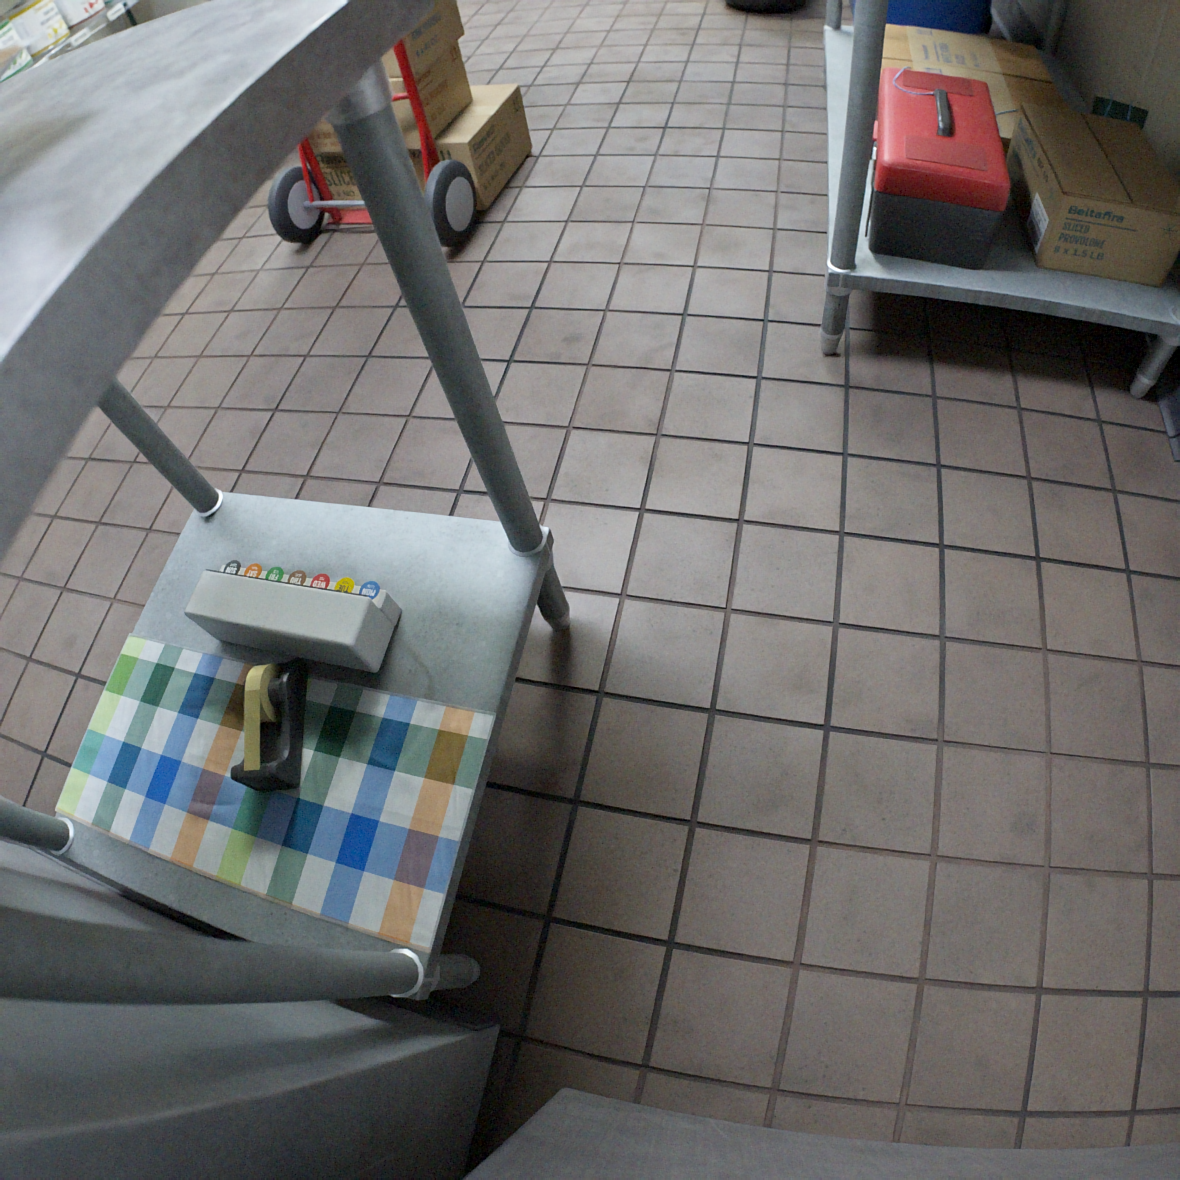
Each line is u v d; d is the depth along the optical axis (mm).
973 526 1059
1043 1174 432
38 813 710
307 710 792
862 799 888
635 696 1004
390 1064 500
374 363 1423
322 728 779
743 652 1013
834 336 1217
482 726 756
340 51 310
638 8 2284
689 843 897
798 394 1233
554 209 1615
